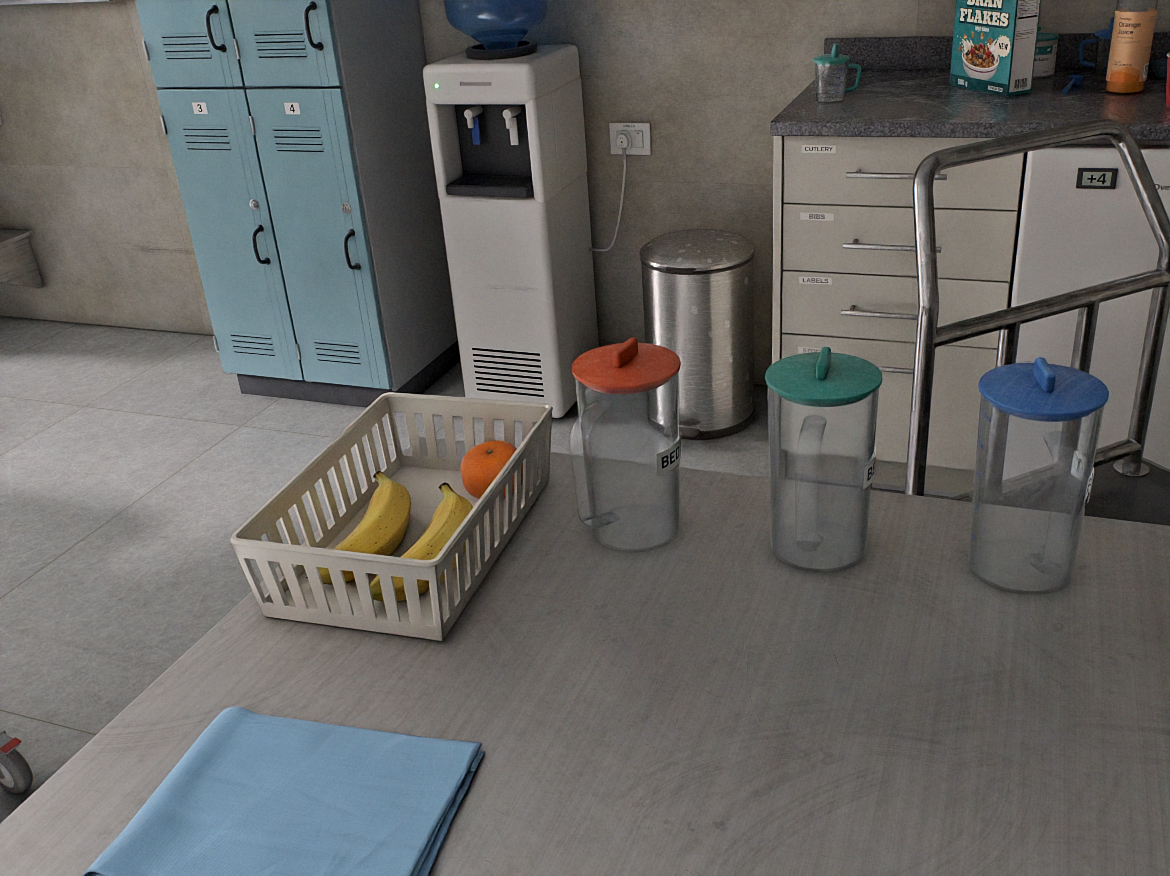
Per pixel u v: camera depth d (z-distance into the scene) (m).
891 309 2.433
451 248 3.015
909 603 0.891
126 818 0.741
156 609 2.461
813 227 2.414
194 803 0.739
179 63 2.968
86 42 3.600
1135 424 2.083
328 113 2.872
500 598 0.936
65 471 3.096
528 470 1.037
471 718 0.805
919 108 2.317
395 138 3.086
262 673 0.869
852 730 0.767
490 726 0.796
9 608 2.505
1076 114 2.168
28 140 3.875
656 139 3.058
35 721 2.149
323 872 0.681
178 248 3.850
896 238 2.360
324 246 3.066
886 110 2.322
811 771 0.736
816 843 0.682
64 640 2.380
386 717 0.813
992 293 2.339
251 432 3.238
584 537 1.013
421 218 3.264
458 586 0.908
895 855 0.670
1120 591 0.886
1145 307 2.212
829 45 2.768
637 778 0.741
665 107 3.009
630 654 0.858
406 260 3.210
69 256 4.053
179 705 0.841
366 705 0.826
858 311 2.420
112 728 0.823
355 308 3.123
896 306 2.426
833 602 0.899
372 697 0.834
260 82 2.904
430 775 0.747
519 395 3.152
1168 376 2.255
